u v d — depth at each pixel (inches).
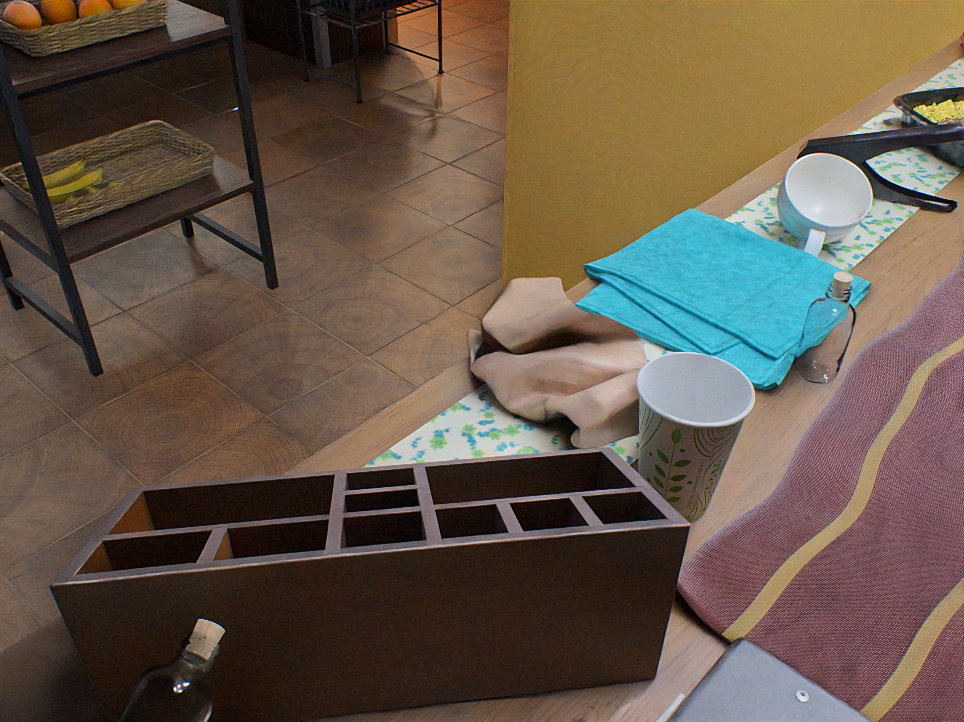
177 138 97.09
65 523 73.68
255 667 19.68
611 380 27.79
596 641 20.79
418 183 122.11
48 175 89.31
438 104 143.87
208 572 17.61
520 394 29.68
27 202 86.26
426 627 19.61
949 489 27.22
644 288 34.86
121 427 82.92
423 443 28.70
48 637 22.81
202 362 90.67
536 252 93.64
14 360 90.63
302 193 119.50
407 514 20.33
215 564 17.75
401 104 143.72
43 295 99.88
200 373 89.28
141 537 19.66
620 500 20.99
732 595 24.01
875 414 29.91
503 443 28.73
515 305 30.74
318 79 151.90
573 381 29.58
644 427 24.69
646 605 20.18
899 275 36.97
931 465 28.07
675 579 19.73
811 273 35.54
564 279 93.60
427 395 30.65
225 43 165.61
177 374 89.12
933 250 38.58
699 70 74.50
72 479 77.62
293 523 20.02
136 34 81.02
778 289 34.79
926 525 26.11
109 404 85.45
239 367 90.09
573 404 27.54
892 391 30.87
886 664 22.47
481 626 19.85
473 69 156.33
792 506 26.59
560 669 21.30
